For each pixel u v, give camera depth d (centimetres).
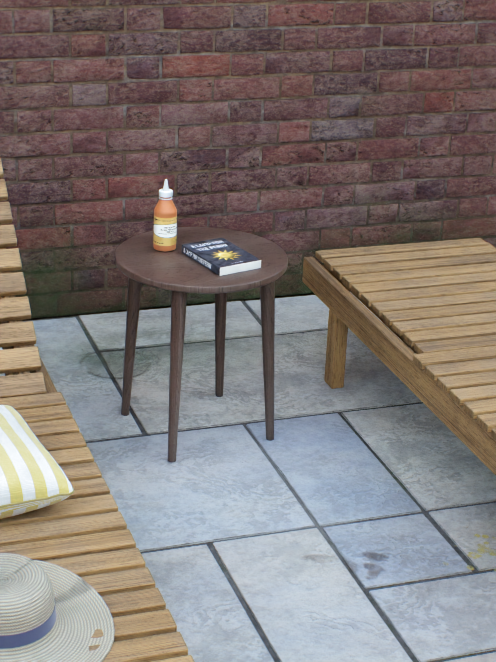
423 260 427.1
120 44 433.5
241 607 315.7
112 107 440.4
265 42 448.3
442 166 485.8
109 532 279.2
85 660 241.3
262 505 356.7
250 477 369.6
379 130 472.9
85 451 309.1
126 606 256.5
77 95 435.3
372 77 464.6
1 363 335.5
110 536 277.9
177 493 360.6
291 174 468.7
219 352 405.2
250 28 445.2
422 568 333.2
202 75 445.7
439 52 468.9
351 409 408.6
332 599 320.0
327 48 455.8
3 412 300.0
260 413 403.7
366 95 466.8
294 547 339.2
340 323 411.9
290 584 324.7
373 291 403.7
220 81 448.3
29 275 452.9
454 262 426.6
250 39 446.2
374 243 489.0
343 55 458.4
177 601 316.8
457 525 351.8
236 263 363.7
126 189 452.2
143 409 403.0
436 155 483.5
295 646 303.3
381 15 457.3
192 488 363.2
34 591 240.4
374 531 347.5
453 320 385.3
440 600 321.5
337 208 479.1
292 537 343.3
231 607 315.6
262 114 457.7
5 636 238.7
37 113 433.6
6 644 239.4
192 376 424.3
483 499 364.0
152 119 446.0
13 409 306.5
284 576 327.6
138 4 430.5
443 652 303.6
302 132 464.1
